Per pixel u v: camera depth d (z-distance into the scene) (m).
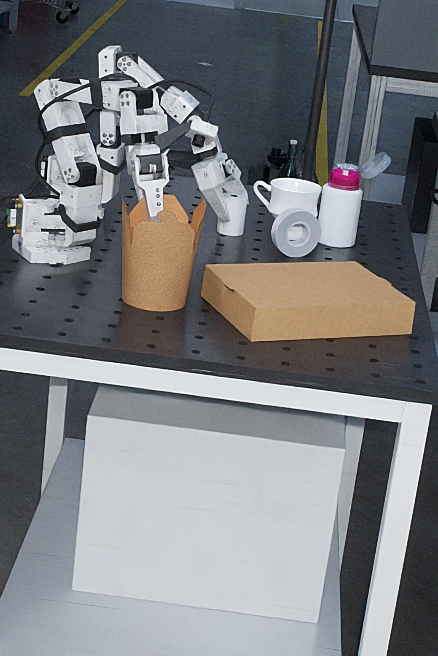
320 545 2.111
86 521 2.124
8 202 1.960
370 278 1.920
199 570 2.140
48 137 1.930
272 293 1.812
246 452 2.067
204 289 1.897
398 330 1.852
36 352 1.714
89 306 1.821
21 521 2.814
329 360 1.740
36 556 2.249
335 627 2.155
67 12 8.521
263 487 2.085
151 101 1.848
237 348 1.742
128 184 2.400
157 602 2.163
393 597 1.796
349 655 2.501
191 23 9.160
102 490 2.104
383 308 1.830
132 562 2.143
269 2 10.564
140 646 2.047
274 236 2.103
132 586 2.157
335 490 2.079
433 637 2.589
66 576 2.203
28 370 1.722
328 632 2.140
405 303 1.841
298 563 2.124
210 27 9.094
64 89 1.900
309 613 2.152
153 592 2.158
